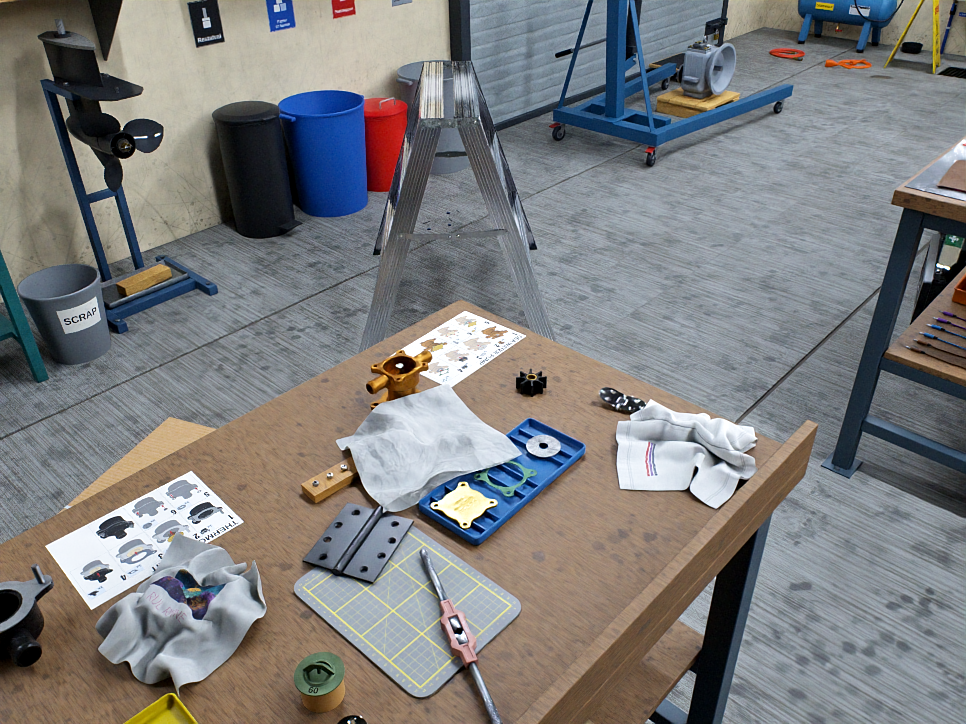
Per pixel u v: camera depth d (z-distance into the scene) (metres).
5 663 0.941
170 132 3.770
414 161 2.745
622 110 4.821
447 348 1.475
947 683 1.912
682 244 3.854
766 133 5.136
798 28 7.399
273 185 3.878
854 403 2.403
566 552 1.066
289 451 1.245
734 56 5.339
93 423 2.791
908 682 1.916
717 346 3.121
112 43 3.440
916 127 5.181
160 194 3.845
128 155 3.067
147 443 2.532
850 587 2.151
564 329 3.242
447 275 3.637
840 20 6.818
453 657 0.933
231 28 3.801
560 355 1.451
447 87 4.371
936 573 2.185
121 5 3.145
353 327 3.283
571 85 5.681
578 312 3.350
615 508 1.132
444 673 0.916
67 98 3.136
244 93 3.972
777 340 3.149
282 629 0.973
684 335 3.190
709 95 5.457
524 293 2.991
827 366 2.997
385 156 4.349
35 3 3.178
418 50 4.672
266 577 1.040
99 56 3.422
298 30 4.061
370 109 4.260
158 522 1.124
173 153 3.818
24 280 3.026
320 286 3.573
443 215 4.179
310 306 3.429
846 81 6.066
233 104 3.819
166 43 3.606
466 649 0.927
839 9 6.748
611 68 4.655
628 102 5.728
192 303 3.468
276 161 3.844
